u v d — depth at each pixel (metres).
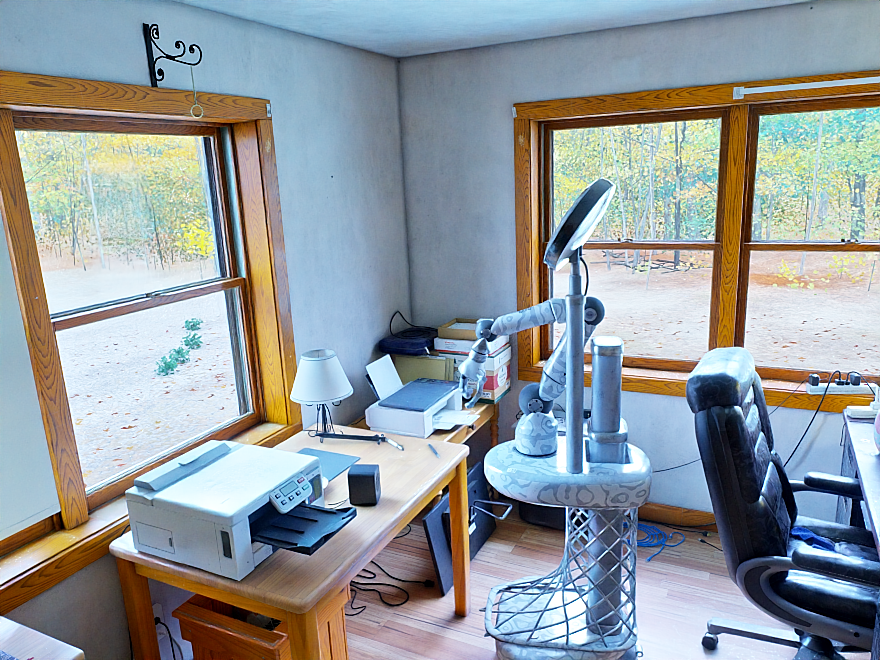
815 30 2.632
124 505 2.196
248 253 2.714
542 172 3.417
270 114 2.589
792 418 3.006
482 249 3.489
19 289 1.872
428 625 2.705
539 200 3.408
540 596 2.440
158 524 1.888
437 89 3.393
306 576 1.805
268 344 2.782
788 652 2.464
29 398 1.910
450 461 2.476
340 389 2.636
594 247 3.356
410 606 2.828
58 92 1.825
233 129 2.599
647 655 2.483
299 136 2.788
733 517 2.095
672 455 3.294
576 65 3.064
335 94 2.995
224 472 2.006
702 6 2.614
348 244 3.166
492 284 3.511
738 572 2.093
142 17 2.070
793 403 2.972
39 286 1.915
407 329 3.663
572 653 2.150
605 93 3.037
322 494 2.110
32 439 1.926
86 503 2.154
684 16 2.781
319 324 3.001
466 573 2.703
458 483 2.594
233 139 2.607
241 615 2.299
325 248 3.004
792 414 3.002
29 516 1.933
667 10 2.654
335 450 2.624
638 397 3.302
